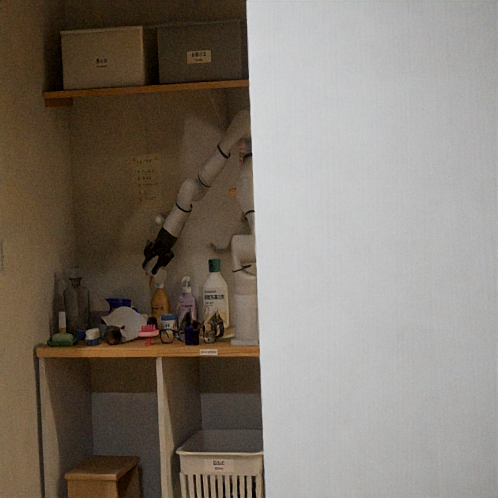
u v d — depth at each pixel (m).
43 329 6.020
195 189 5.881
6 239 5.692
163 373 5.775
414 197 2.706
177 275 6.246
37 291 5.970
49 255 6.099
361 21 2.715
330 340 2.769
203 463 5.782
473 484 2.706
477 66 2.658
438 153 2.688
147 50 6.011
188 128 6.192
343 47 2.728
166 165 6.231
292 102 2.763
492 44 2.648
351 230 2.744
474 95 2.663
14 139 5.787
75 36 6.024
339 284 2.757
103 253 6.339
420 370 2.722
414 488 2.739
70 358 6.176
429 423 2.723
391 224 2.721
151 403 6.316
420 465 2.733
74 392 6.210
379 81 2.712
